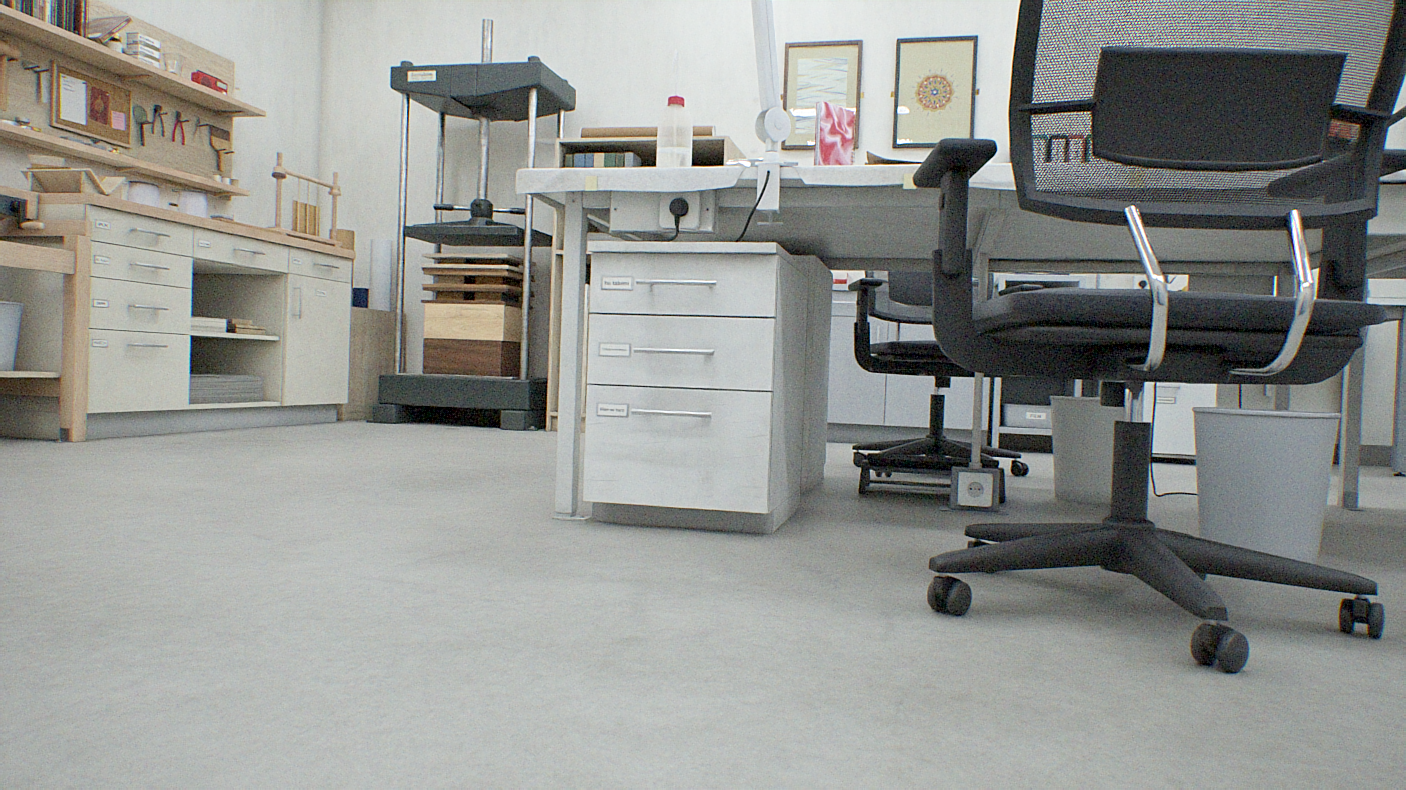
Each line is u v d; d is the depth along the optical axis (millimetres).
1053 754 901
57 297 3627
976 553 1415
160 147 4831
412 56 5943
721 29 5521
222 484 2553
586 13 5696
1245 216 1241
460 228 5207
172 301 4000
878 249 3003
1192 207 1246
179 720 905
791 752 883
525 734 902
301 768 810
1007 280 4810
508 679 1058
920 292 3776
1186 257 2927
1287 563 1394
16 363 3671
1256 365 1247
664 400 2066
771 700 1021
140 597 1352
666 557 1781
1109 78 1249
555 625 1285
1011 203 1960
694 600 1454
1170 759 899
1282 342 1202
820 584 1598
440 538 1888
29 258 3358
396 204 5977
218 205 5259
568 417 2172
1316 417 1821
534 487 2731
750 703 1010
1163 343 1199
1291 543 1845
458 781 796
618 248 2064
